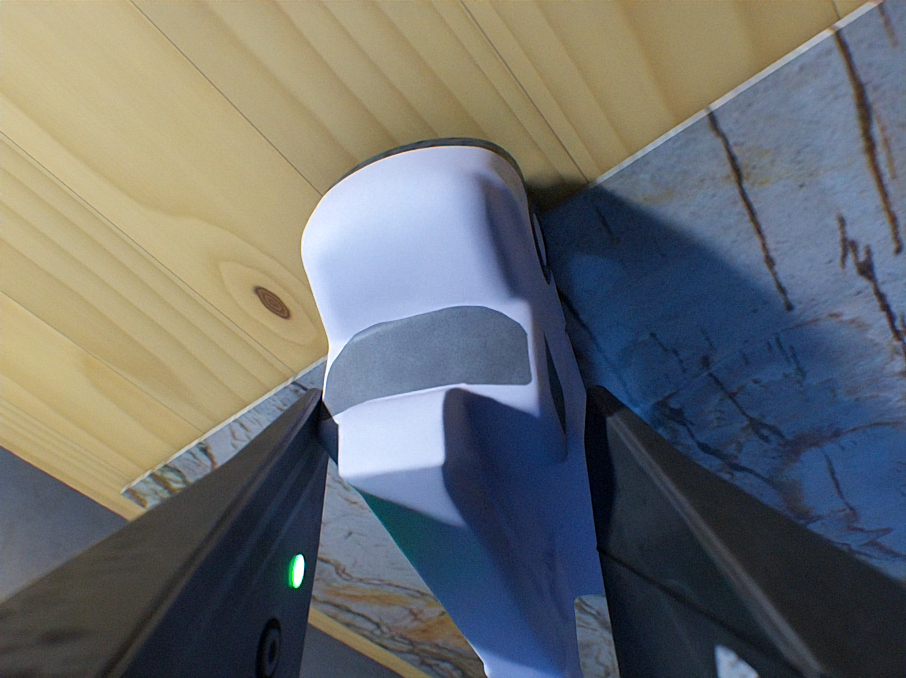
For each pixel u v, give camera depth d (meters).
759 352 0.129
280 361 0.154
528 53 0.098
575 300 0.126
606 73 0.099
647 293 0.123
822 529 0.168
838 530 0.167
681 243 0.114
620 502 0.084
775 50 0.093
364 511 0.190
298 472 0.086
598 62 0.098
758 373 0.133
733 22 0.092
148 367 0.162
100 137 0.118
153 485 0.196
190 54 0.105
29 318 0.155
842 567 0.054
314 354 0.151
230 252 0.133
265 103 0.109
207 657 0.058
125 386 0.168
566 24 0.095
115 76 0.109
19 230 0.136
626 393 0.142
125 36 0.104
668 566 0.068
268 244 0.130
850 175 0.102
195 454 0.181
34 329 0.157
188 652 0.054
